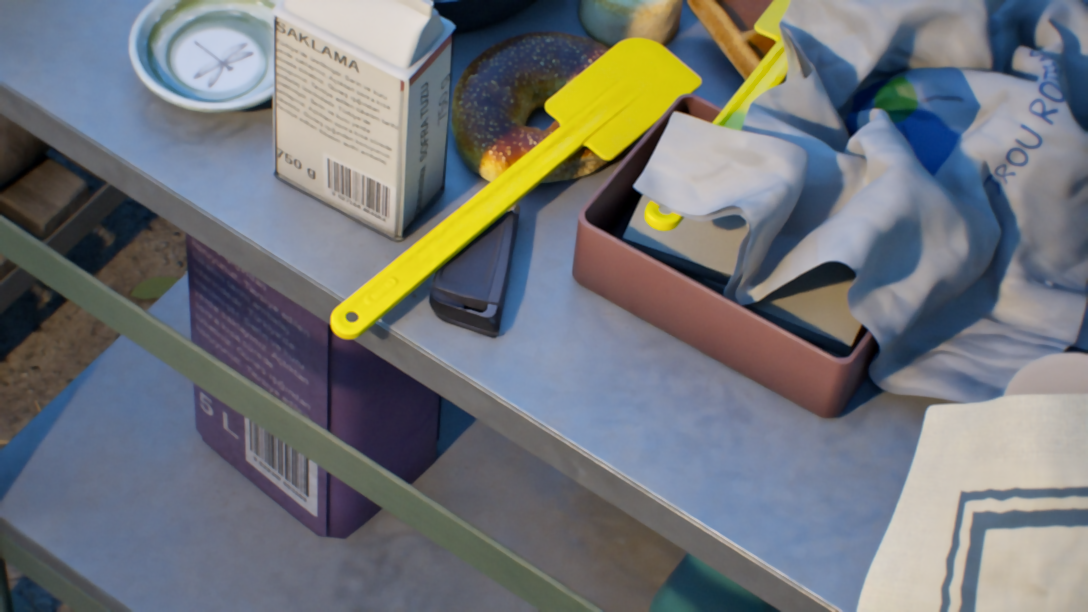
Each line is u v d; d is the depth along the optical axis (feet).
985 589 4.350
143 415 6.790
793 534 4.567
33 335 7.803
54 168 7.495
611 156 4.913
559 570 6.599
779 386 4.709
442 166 4.887
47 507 6.612
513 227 4.856
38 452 6.705
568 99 4.963
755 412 4.710
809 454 4.665
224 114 5.033
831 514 4.595
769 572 4.537
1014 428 4.307
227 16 5.132
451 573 6.575
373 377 6.207
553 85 5.032
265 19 5.122
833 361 4.581
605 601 6.555
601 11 5.133
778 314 4.721
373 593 6.529
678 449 4.655
